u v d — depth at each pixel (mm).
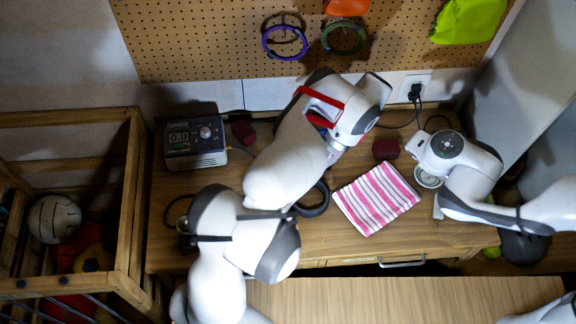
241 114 1501
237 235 733
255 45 1216
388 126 1526
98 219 2159
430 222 1348
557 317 987
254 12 1117
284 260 723
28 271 1771
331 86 969
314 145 802
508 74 1287
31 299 1874
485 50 1318
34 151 1604
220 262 762
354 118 957
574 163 1575
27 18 1097
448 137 997
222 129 1397
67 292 1154
